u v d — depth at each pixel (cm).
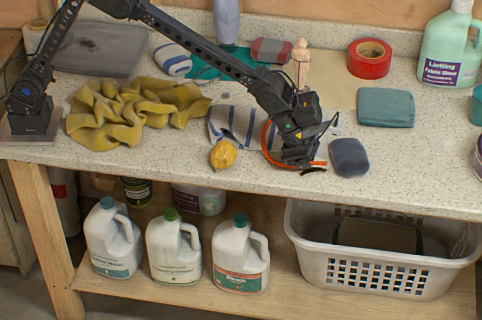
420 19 219.8
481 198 187.5
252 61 227.3
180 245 237.4
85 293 273.1
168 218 228.7
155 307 268.5
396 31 221.9
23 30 241.1
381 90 214.0
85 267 252.3
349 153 193.3
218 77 220.8
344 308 239.6
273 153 199.6
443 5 215.6
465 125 206.2
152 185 278.1
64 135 205.7
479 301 268.3
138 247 247.2
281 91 179.9
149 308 268.2
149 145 202.4
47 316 266.5
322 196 190.9
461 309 238.7
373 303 240.7
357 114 207.5
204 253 255.7
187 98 207.6
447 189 189.7
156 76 222.9
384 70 218.9
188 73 223.7
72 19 176.8
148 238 233.4
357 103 210.5
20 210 264.6
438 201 187.0
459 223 246.2
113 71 221.2
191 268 240.3
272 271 250.1
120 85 220.3
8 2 244.3
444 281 229.7
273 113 181.2
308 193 191.1
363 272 240.6
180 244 237.3
